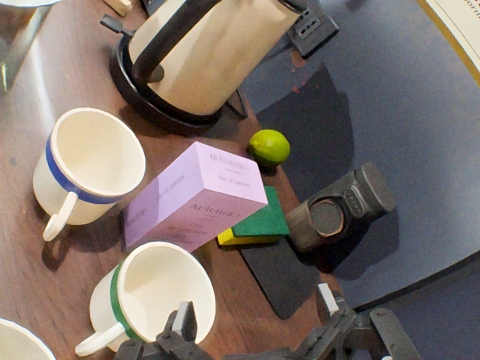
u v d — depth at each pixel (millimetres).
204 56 408
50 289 275
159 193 310
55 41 412
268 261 473
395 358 134
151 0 571
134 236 327
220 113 538
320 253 575
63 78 395
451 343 264
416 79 471
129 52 448
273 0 366
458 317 317
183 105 455
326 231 468
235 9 373
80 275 300
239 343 378
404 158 491
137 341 181
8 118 320
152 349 181
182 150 475
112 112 423
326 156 571
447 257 453
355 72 530
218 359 349
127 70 448
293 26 584
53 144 250
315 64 573
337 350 157
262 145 541
